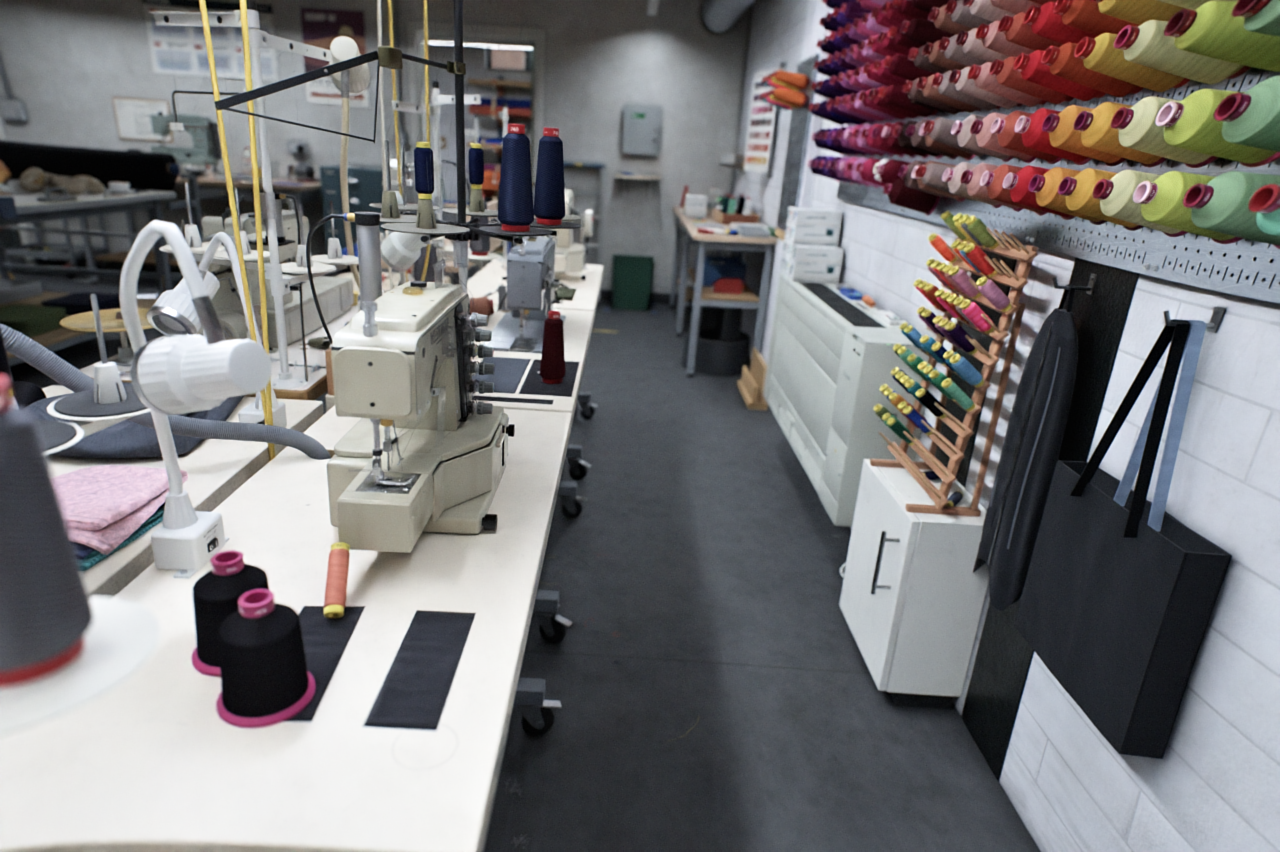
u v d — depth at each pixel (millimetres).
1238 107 958
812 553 2633
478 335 1137
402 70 6242
